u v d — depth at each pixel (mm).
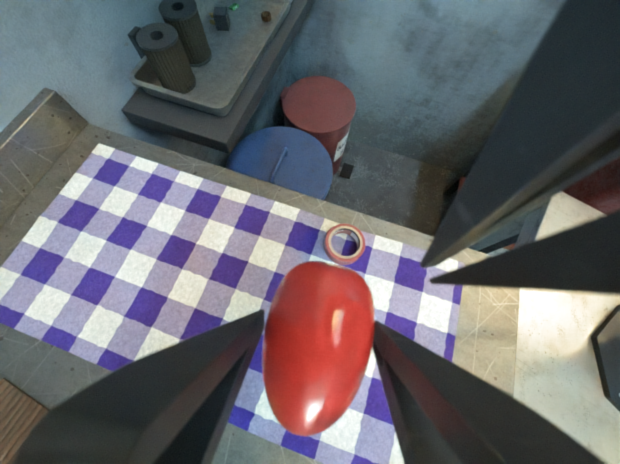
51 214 346
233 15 549
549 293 436
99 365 288
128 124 494
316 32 1046
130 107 456
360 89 1207
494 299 330
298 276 105
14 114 331
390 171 1457
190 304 313
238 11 554
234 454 266
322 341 91
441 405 62
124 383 57
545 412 375
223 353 76
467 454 53
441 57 974
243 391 283
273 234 348
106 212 351
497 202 55
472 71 981
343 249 343
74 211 350
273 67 518
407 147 1428
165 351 72
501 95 1022
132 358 291
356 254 321
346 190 1406
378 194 1403
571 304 430
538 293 435
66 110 370
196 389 63
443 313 319
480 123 1157
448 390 64
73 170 375
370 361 297
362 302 98
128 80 465
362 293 100
